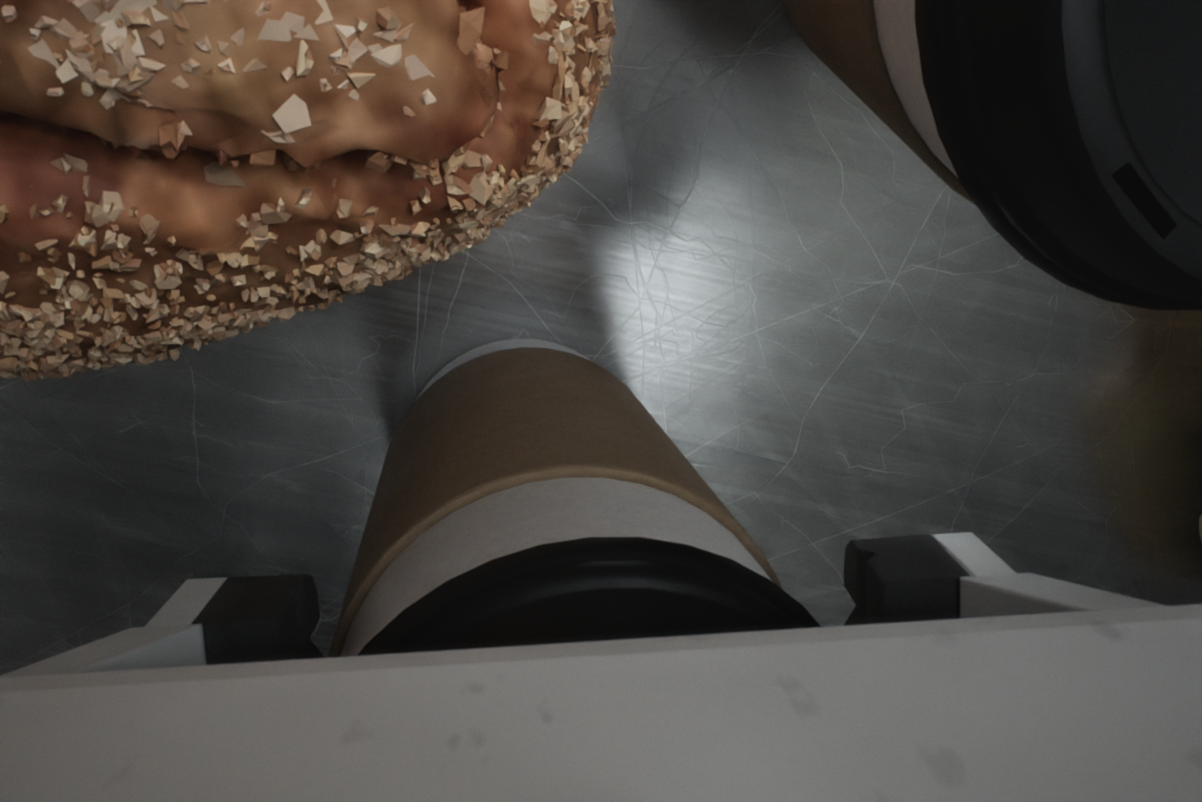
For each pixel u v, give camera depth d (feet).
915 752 0.230
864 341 0.728
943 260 0.716
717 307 0.706
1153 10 0.316
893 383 0.741
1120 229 0.330
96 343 0.508
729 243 0.692
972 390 0.751
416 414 0.610
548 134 0.477
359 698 0.265
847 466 0.758
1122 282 0.373
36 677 0.293
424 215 0.474
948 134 0.360
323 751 0.243
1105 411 0.771
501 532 0.424
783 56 0.658
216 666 0.293
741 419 0.735
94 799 0.230
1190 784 0.214
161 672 0.290
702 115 0.663
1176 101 0.325
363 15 0.384
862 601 0.442
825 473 0.757
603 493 0.449
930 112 0.381
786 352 0.723
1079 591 0.379
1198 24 0.320
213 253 0.461
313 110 0.396
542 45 0.451
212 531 0.711
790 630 0.295
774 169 0.680
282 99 0.389
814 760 0.229
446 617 0.386
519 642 0.371
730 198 0.683
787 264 0.702
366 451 0.706
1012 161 0.347
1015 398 0.757
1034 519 0.793
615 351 0.706
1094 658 0.264
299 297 0.528
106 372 0.667
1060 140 0.320
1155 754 0.224
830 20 0.475
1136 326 0.751
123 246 0.448
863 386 0.739
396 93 0.406
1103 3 0.306
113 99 0.386
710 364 0.718
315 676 0.278
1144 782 0.215
